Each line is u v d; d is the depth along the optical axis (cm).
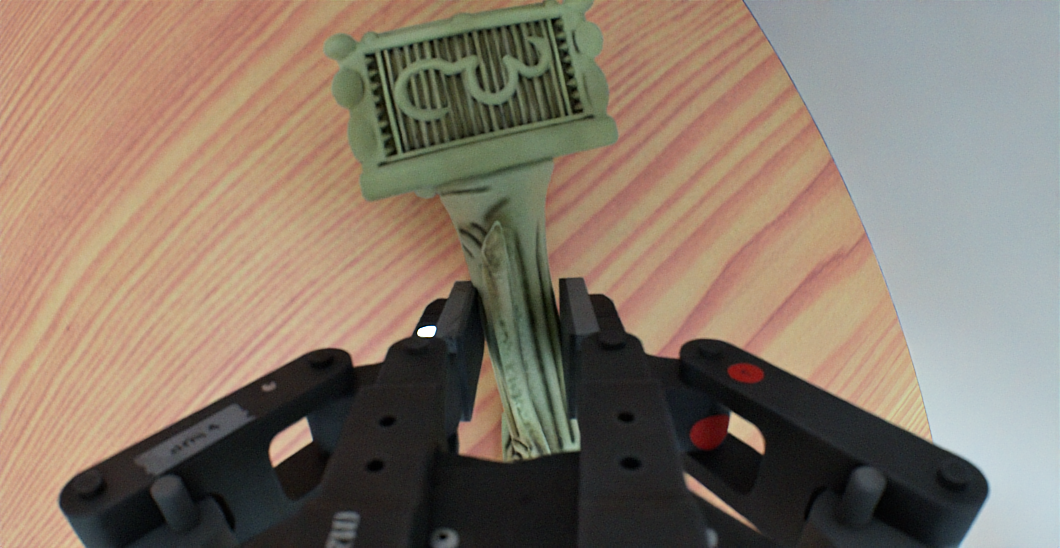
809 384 6.9
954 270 15.0
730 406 7.2
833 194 18.5
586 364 8.2
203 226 13.5
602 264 16.6
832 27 13.4
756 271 18.1
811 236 18.5
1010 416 15.2
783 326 18.9
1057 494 13.0
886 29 11.5
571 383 9.9
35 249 11.9
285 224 14.1
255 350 14.5
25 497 12.6
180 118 12.8
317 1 13.3
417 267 15.2
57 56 11.2
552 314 12.5
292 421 7.1
